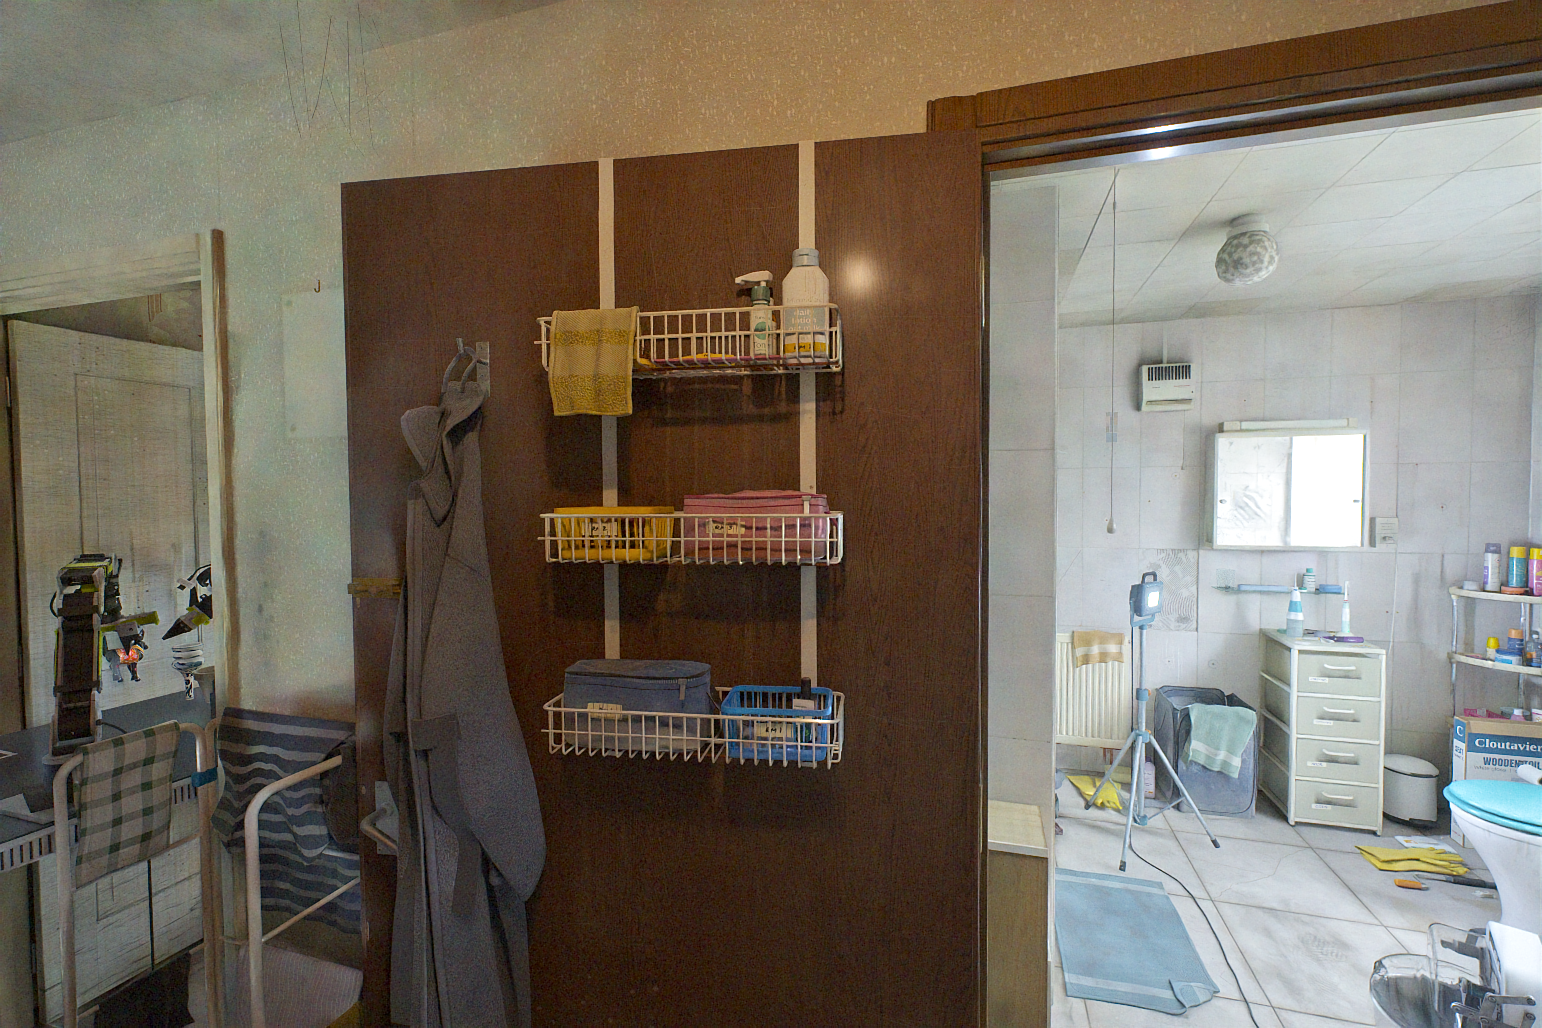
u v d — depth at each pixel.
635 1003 1.015
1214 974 2.044
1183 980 2.013
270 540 1.408
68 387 1.902
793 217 0.938
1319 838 2.835
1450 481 3.043
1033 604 1.904
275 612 1.411
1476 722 2.715
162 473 2.116
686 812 0.992
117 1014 1.205
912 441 0.924
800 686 0.959
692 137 1.101
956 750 0.929
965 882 0.933
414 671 0.861
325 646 1.373
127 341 2.029
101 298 1.620
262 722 1.283
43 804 1.294
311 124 1.337
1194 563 3.360
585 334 0.848
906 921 0.948
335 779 1.152
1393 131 1.588
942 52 0.983
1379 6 0.830
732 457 0.963
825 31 1.031
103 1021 1.184
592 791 1.014
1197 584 3.361
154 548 2.097
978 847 0.929
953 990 0.941
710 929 0.992
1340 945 2.171
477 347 1.014
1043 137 0.947
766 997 0.983
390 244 1.034
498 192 1.004
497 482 1.020
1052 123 0.932
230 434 1.431
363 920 1.082
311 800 1.220
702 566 0.975
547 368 0.878
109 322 2.113
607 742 0.884
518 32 1.191
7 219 1.626
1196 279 2.690
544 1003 1.038
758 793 0.974
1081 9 0.927
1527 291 2.880
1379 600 3.136
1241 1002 1.932
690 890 0.995
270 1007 1.317
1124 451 3.428
